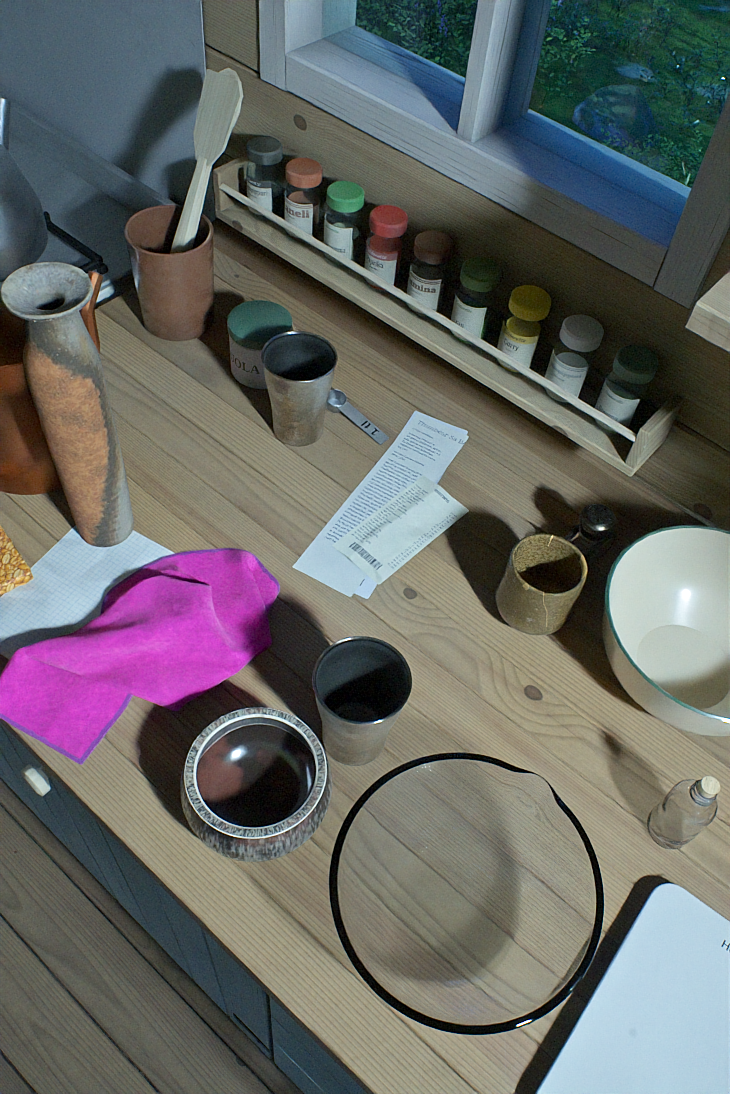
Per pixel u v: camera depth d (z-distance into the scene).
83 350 0.715
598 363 0.913
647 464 0.949
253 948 0.685
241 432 1.012
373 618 0.878
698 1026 0.663
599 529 0.886
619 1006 0.667
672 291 0.803
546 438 1.004
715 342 0.550
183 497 0.947
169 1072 1.373
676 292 0.800
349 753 0.760
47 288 0.694
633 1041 0.653
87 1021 1.405
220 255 1.205
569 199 0.819
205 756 0.740
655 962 0.689
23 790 1.343
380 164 0.949
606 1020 0.660
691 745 0.826
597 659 0.873
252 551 0.913
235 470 0.977
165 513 0.932
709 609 0.893
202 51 1.020
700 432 0.878
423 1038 0.659
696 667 0.866
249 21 0.952
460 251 0.947
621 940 0.714
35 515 0.915
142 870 0.932
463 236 0.932
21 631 0.833
